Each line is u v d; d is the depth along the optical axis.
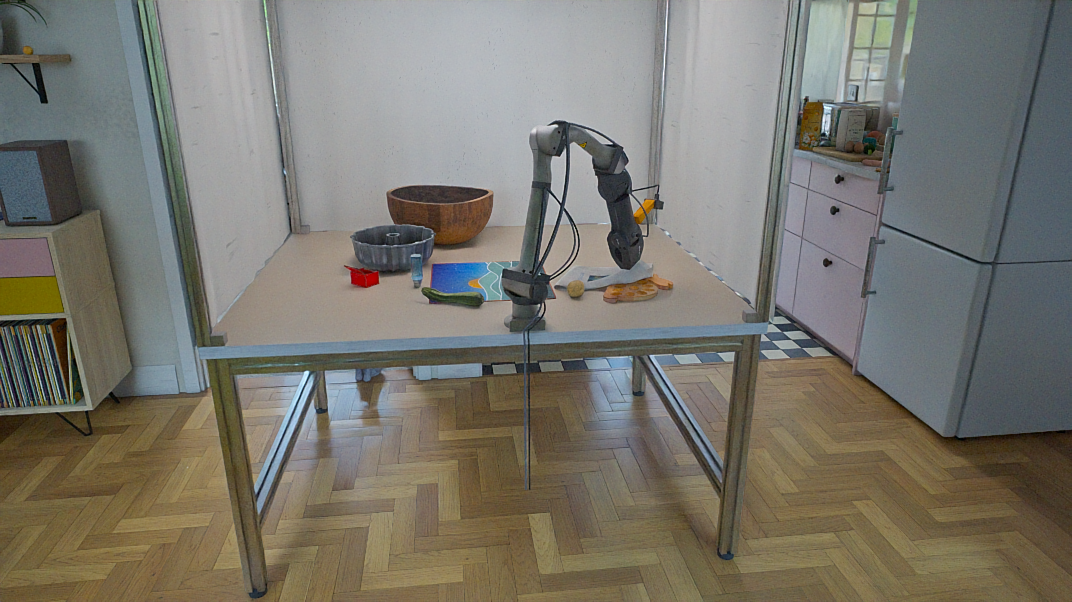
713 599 1.921
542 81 2.630
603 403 2.976
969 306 2.482
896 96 3.823
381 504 2.318
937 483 2.432
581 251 2.444
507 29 2.550
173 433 2.742
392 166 2.659
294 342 1.690
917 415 2.787
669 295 2.012
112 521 2.234
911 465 2.537
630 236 1.943
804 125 3.594
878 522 2.233
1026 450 2.632
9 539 2.152
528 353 1.707
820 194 3.449
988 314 2.489
